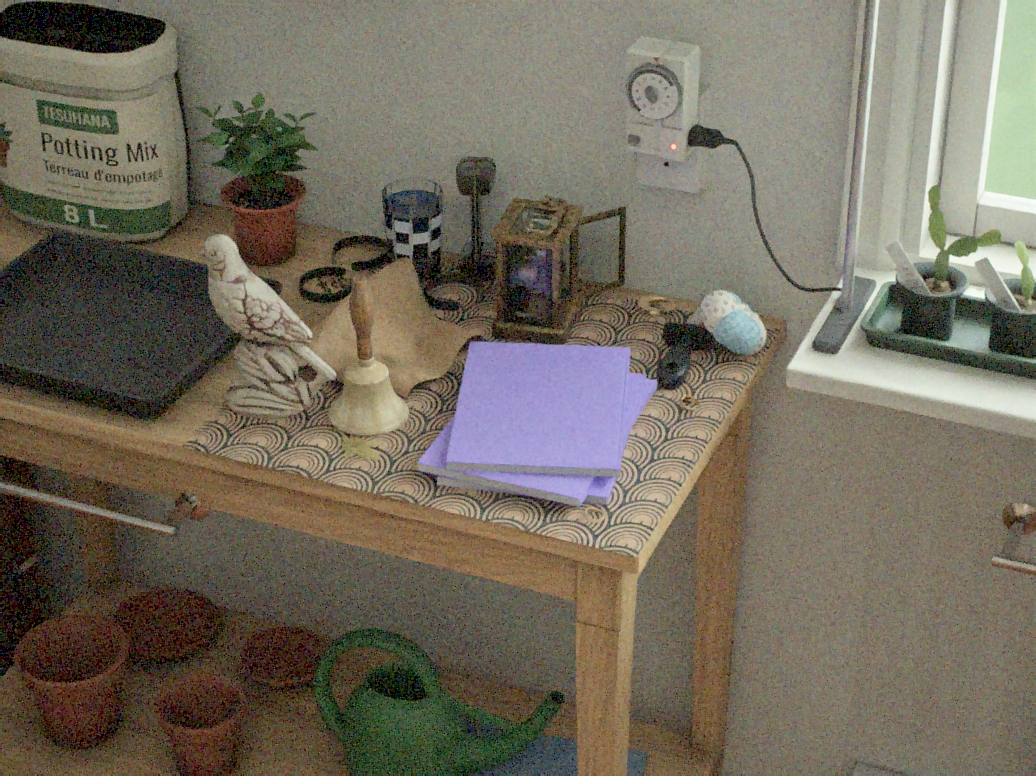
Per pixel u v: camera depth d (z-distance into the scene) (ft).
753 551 8.416
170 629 9.388
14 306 7.858
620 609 6.819
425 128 8.041
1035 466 7.717
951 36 7.198
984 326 7.174
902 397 6.865
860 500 8.094
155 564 9.825
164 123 8.091
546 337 7.597
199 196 8.640
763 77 7.380
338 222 8.425
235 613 9.507
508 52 7.734
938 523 8.005
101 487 9.407
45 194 8.245
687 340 7.502
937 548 8.063
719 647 8.380
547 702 8.077
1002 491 7.824
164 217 8.234
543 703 8.102
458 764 8.376
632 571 6.598
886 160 7.302
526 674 9.236
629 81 7.265
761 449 8.158
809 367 6.984
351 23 7.940
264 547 9.488
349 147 8.224
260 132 7.997
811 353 7.059
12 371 7.354
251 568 9.587
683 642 8.793
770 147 7.503
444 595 9.197
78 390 7.264
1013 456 7.733
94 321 7.762
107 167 8.063
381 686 8.607
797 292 7.752
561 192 7.942
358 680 9.112
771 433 8.103
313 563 9.416
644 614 8.801
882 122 7.242
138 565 9.874
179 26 8.260
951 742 8.496
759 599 8.523
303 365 7.213
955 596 8.139
